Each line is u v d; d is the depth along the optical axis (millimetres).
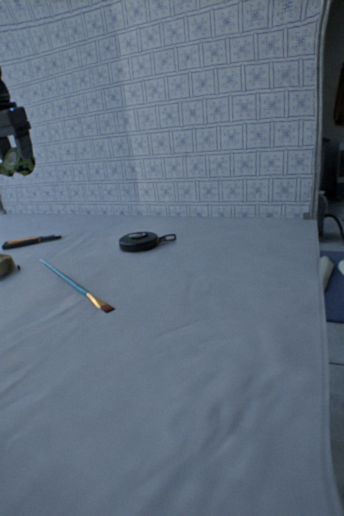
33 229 1034
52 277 633
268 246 701
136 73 908
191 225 923
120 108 972
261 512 204
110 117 998
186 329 423
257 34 750
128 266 656
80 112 1031
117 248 775
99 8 867
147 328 433
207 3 762
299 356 355
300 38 719
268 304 467
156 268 633
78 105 1023
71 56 959
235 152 895
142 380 340
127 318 462
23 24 980
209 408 297
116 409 303
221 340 395
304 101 776
